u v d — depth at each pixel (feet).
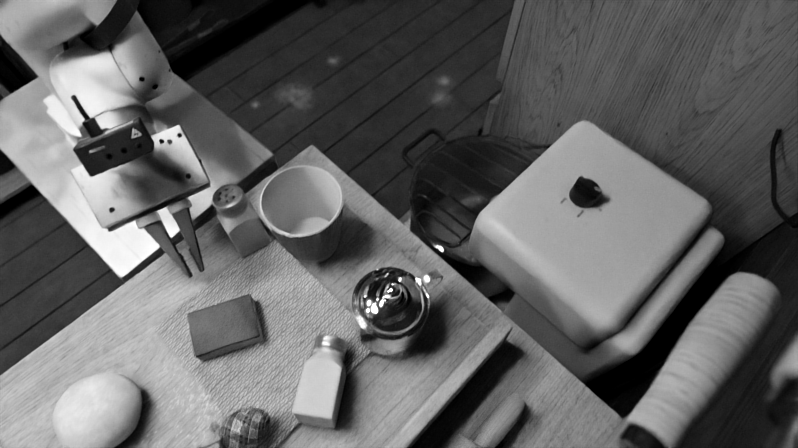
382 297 1.856
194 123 2.967
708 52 2.253
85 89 1.831
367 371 2.057
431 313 2.173
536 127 3.395
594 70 2.760
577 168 2.519
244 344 2.062
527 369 2.123
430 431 2.008
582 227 2.364
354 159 6.133
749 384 1.458
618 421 2.029
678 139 2.652
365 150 6.196
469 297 2.270
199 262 2.029
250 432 1.808
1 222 5.705
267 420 1.858
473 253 2.643
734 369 0.892
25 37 1.683
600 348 2.366
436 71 6.810
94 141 1.647
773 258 2.213
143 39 1.831
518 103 3.374
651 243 2.327
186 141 1.985
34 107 3.016
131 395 1.890
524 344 2.172
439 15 7.321
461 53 6.969
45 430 1.947
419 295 1.901
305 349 2.082
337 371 1.890
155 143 1.956
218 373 2.035
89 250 5.548
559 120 3.197
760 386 1.386
